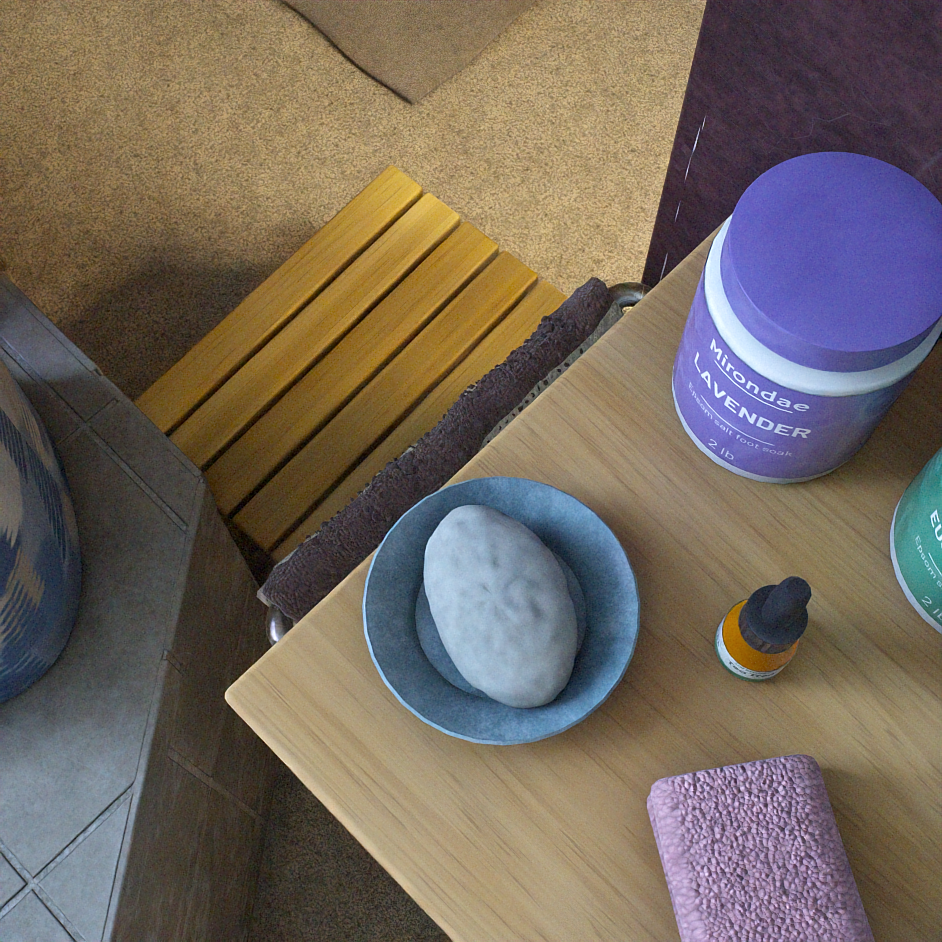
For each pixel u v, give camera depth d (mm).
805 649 543
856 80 549
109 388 863
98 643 797
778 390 487
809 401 487
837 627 546
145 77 1563
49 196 1500
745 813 488
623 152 1518
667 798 492
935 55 507
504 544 522
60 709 782
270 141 1527
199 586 848
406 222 1267
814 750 527
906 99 536
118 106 1547
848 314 461
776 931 471
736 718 532
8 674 744
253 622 1056
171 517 830
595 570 543
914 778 522
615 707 534
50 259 1468
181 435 1182
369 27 1581
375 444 1187
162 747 798
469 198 1495
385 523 650
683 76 1559
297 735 530
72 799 762
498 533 525
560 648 513
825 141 592
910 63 520
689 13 1595
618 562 538
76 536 809
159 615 804
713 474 573
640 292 709
